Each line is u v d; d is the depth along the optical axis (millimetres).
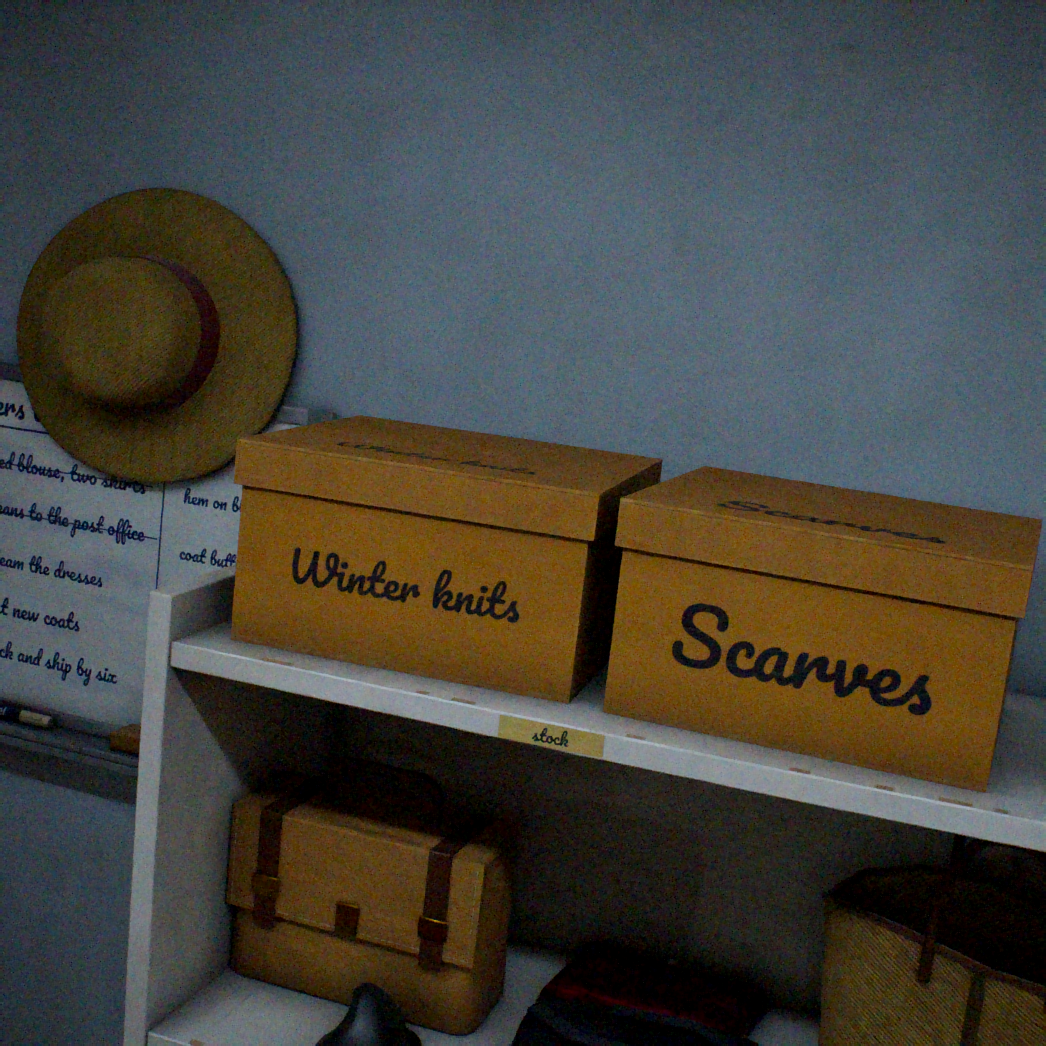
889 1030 1219
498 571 1197
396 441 1329
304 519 1236
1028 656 1412
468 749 1562
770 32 1414
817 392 1444
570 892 1547
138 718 1723
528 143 1502
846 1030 1241
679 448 1493
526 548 1189
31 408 1717
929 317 1402
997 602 1066
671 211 1466
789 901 1475
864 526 1151
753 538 1122
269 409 1602
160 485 1675
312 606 1244
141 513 1687
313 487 1224
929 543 1105
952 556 1073
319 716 1556
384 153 1551
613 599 1314
